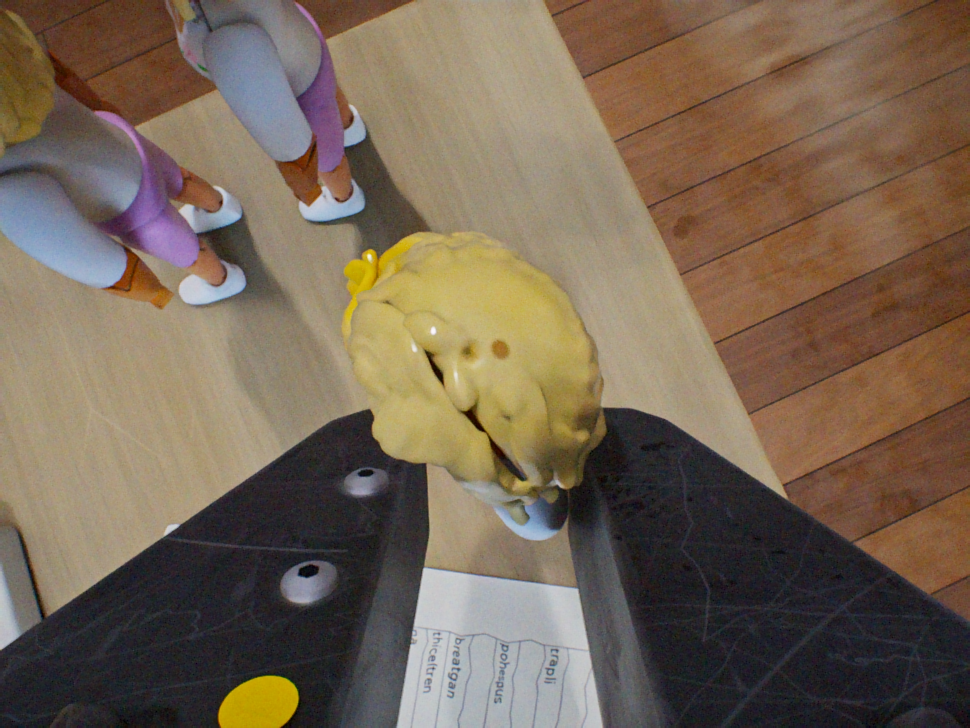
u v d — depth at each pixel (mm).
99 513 192
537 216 195
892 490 938
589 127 197
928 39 996
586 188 195
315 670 56
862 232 973
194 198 173
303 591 65
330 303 195
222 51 102
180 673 56
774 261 973
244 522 79
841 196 979
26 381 196
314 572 67
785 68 1000
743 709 51
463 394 55
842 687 53
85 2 1050
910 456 941
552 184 196
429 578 186
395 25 202
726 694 53
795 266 972
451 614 185
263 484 88
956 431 942
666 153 994
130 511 191
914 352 954
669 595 65
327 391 193
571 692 181
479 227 195
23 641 60
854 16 1003
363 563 70
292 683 55
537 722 181
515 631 184
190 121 202
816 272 970
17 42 94
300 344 194
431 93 200
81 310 197
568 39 1016
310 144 126
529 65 199
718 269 975
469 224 196
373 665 65
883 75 993
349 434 102
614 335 191
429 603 185
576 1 1021
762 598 64
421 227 196
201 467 192
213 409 193
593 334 191
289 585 65
